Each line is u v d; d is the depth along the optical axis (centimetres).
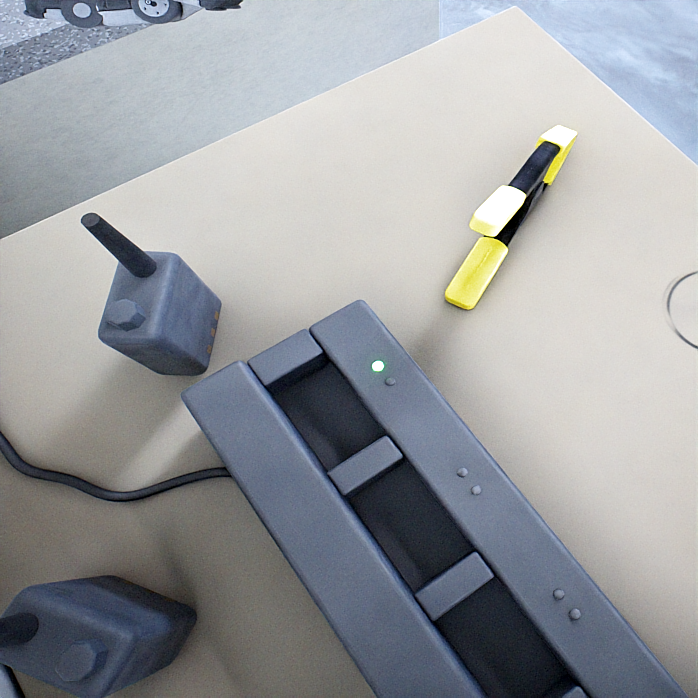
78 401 48.0
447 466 41.9
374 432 46.0
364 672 35.9
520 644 40.7
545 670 40.2
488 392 49.7
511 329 52.0
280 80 85.2
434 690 35.7
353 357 44.8
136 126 77.7
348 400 46.9
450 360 50.7
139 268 40.7
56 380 48.5
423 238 55.2
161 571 43.4
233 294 52.2
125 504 45.1
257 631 42.2
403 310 52.3
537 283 53.9
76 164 77.2
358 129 59.8
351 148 58.8
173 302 42.1
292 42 81.0
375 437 45.8
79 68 67.0
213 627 42.1
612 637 38.2
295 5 76.4
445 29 178.8
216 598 42.9
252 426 41.3
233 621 42.3
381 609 37.2
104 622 33.6
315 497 39.7
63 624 33.4
